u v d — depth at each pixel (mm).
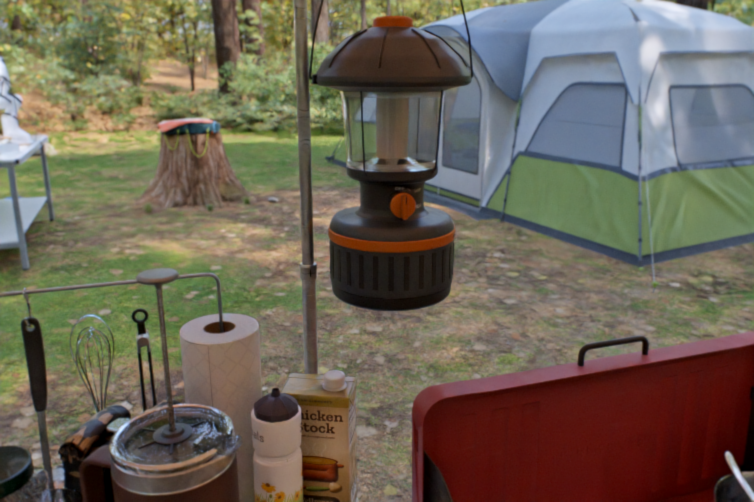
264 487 803
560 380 915
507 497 927
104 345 3406
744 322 3708
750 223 5459
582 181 5450
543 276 4513
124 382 3004
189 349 827
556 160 5778
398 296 811
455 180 6900
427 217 840
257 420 786
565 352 3320
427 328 3621
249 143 12316
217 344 818
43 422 822
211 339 829
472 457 889
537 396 904
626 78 5213
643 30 5242
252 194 7413
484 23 7415
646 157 5024
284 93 15503
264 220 6161
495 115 6308
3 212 5463
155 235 5615
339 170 9117
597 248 5111
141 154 10801
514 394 891
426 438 864
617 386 949
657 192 5003
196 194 6833
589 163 5432
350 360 3228
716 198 5338
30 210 5538
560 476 952
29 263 4824
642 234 4820
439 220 834
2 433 2587
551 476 946
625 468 991
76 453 743
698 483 1053
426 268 813
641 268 4626
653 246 4841
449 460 879
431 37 772
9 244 4567
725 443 1053
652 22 5359
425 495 847
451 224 847
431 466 819
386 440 2538
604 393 944
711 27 5699
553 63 6095
